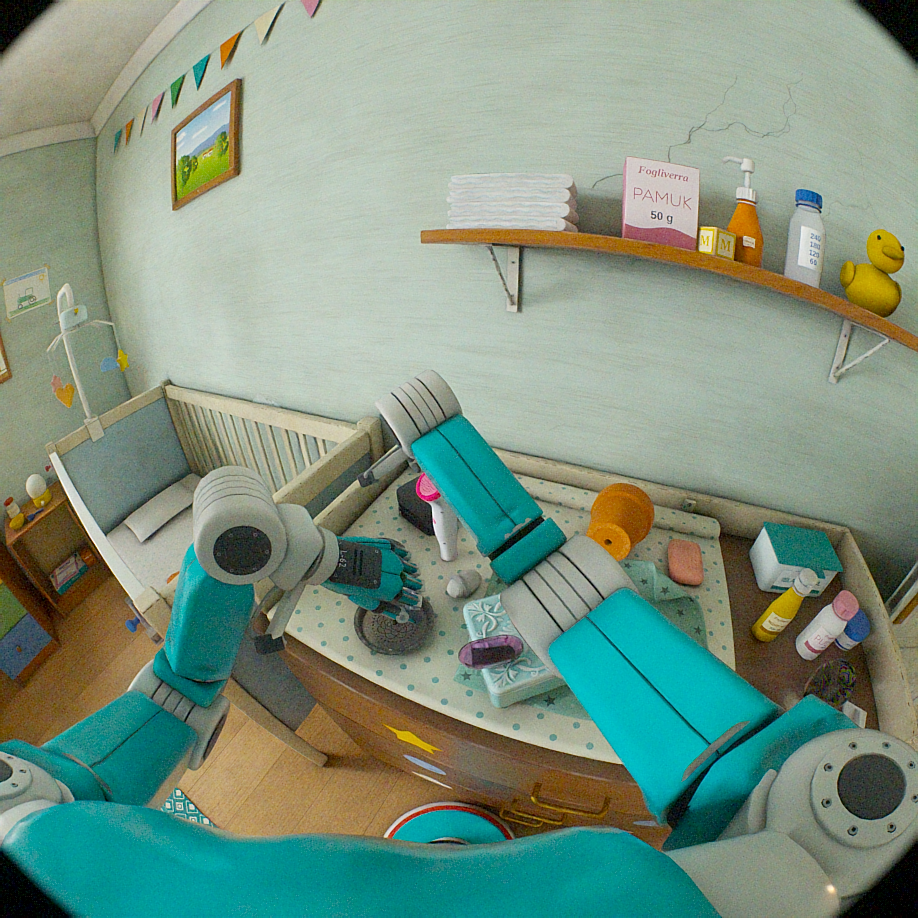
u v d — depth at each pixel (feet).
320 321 2.644
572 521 2.107
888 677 0.671
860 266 0.804
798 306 1.278
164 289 3.376
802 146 0.807
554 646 0.607
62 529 4.170
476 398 2.433
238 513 0.570
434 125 1.594
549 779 1.129
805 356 1.372
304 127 1.827
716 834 0.189
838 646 1.072
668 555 1.766
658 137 1.198
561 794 1.259
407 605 1.032
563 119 1.341
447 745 1.287
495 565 0.819
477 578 1.671
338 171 1.952
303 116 1.777
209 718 0.612
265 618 1.569
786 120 0.770
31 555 3.440
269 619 1.511
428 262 2.087
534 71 1.219
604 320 1.847
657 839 1.830
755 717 0.265
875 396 1.183
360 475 1.128
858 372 1.206
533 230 1.288
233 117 1.851
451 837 1.893
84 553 4.165
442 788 2.678
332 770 2.761
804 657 1.106
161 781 0.333
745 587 1.611
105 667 3.074
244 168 2.163
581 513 2.167
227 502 0.576
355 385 2.810
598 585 0.665
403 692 1.245
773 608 1.227
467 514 0.867
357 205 2.046
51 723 1.871
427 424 0.976
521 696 1.138
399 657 1.375
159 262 3.194
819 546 1.441
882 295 0.717
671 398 1.882
